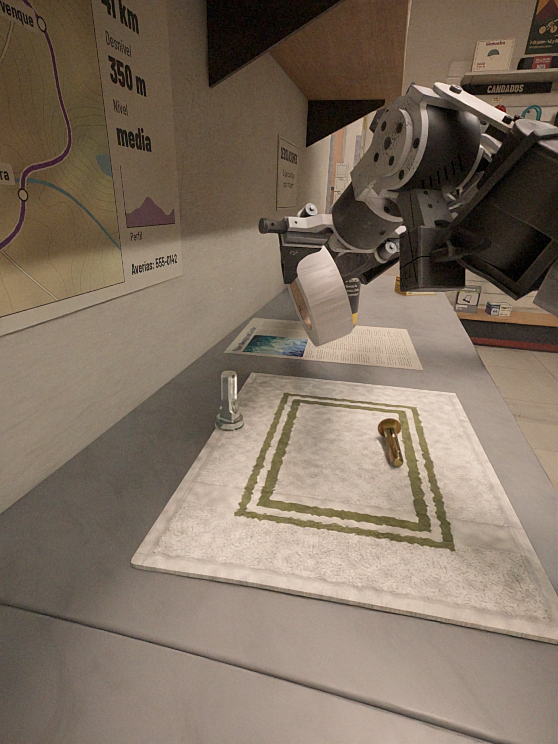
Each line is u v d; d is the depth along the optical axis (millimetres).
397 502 332
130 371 459
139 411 463
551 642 236
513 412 2499
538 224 244
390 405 490
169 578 264
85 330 381
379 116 486
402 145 277
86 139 353
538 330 3507
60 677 211
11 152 288
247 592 257
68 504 323
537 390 2811
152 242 467
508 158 239
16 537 292
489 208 262
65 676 211
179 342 564
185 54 495
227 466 367
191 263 571
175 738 189
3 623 236
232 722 195
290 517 312
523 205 243
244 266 786
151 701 202
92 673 213
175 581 263
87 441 403
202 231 592
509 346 3601
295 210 1143
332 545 288
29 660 218
